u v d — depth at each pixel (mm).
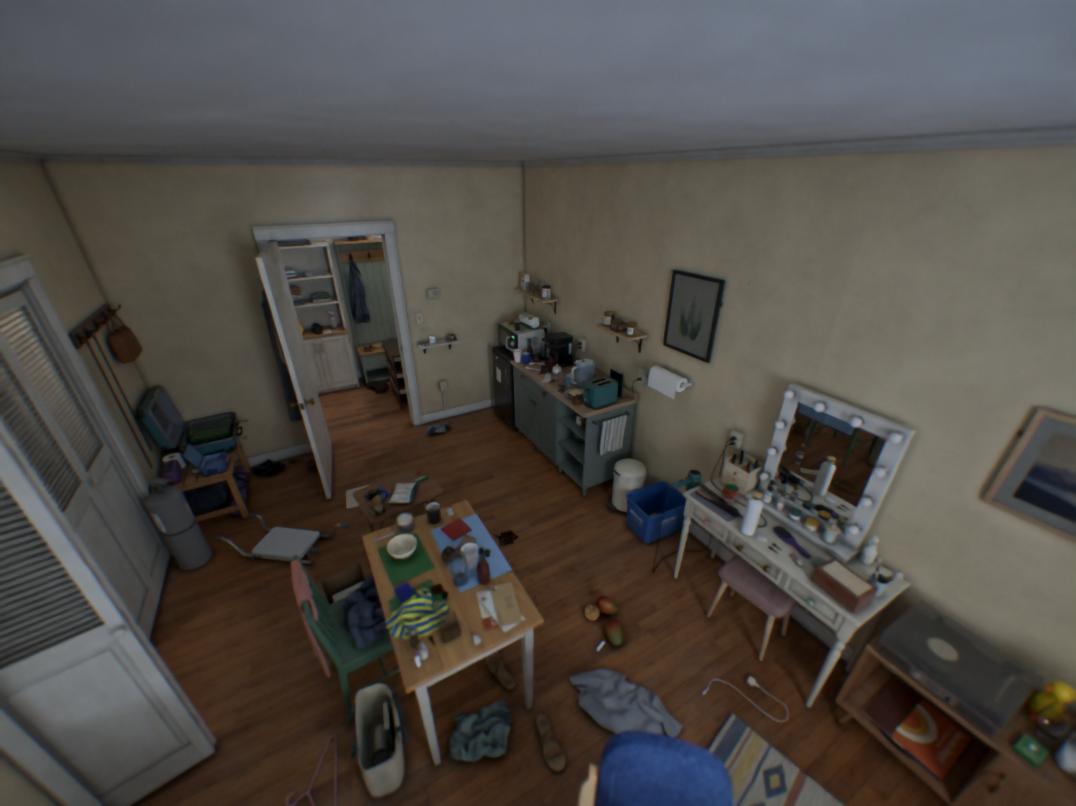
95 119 1155
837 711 2297
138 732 1859
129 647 1711
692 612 2822
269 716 2284
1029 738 1626
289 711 2305
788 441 2451
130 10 407
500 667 2495
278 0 385
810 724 2243
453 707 2320
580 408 3475
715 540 3136
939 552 2007
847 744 2164
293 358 3309
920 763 1930
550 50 540
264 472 4094
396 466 4258
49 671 1578
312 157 3344
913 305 1875
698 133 1585
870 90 799
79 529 2268
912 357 1922
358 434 4782
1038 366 1595
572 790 2005
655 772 1432
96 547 2373
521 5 398
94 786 1825
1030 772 1550
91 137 1659
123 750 1846
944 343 1814
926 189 1751
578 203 3730
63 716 1655
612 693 2325
